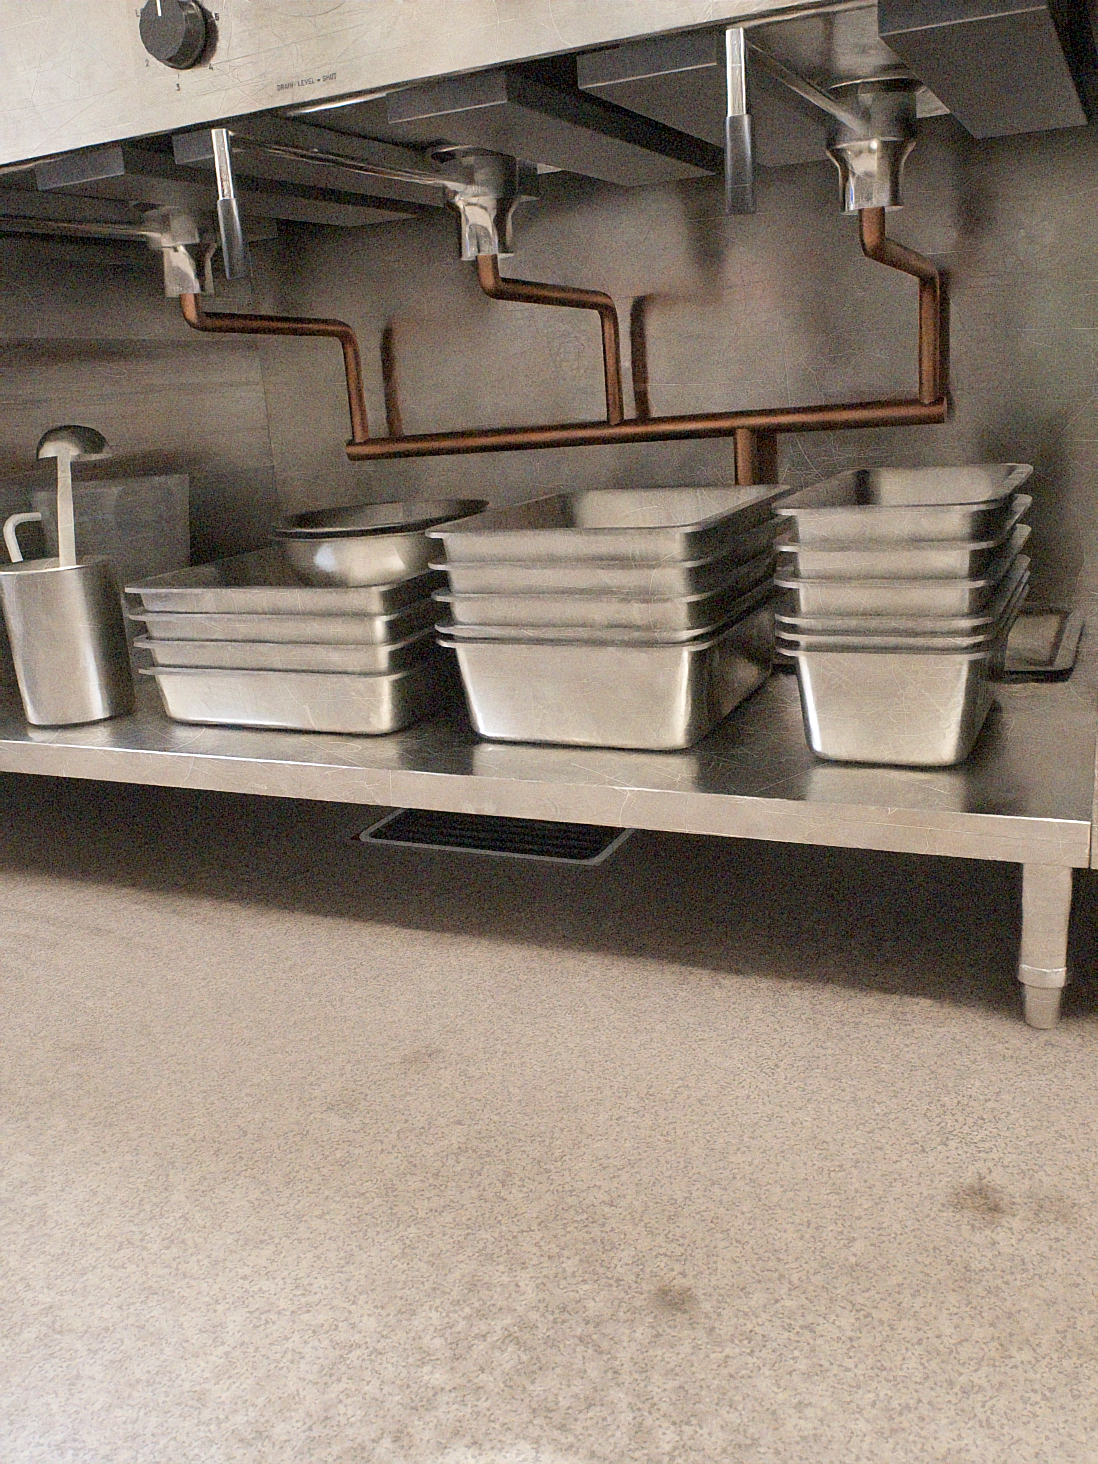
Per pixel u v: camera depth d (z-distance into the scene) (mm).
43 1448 630
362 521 1511
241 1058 996
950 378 1547
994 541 909
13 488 1549
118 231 1404
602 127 1181
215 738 1235
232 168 963
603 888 1271
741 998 1030
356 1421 634
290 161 1192
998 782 943
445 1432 624
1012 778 949
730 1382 641
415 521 1291
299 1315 712
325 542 1294
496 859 1369
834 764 1014
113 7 992
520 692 1109
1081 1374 627
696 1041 970
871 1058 928
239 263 976
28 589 1273
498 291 1357
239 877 1374
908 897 1195
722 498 1282
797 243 1578
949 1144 820
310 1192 822
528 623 1084
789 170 1557
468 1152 852
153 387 1758
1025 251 1472
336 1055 990
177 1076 976
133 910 1305
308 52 933
